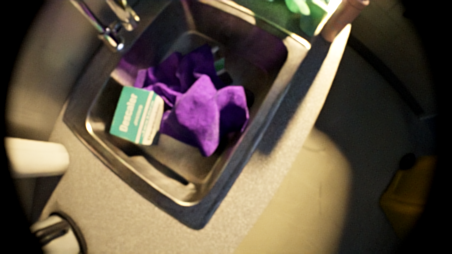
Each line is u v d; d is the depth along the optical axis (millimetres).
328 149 1325
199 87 479
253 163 420
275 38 465
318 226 1246
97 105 457
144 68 572
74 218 395
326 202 1272
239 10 469
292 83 443
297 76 447
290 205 1274
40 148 313
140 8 475
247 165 420
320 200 1275
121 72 483
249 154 419
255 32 488
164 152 591
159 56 608
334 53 457
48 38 274
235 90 476
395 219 1096
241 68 627
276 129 430
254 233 1248
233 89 479
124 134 448
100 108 474
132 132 449
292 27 466
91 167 417
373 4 876
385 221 1225
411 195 909
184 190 493
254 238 1242
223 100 480
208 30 599
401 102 1381
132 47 465
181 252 391
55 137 426
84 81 445
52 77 349
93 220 397
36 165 286
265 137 427
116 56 453
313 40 461
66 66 382
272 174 417
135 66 525
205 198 408
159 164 570
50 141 424
